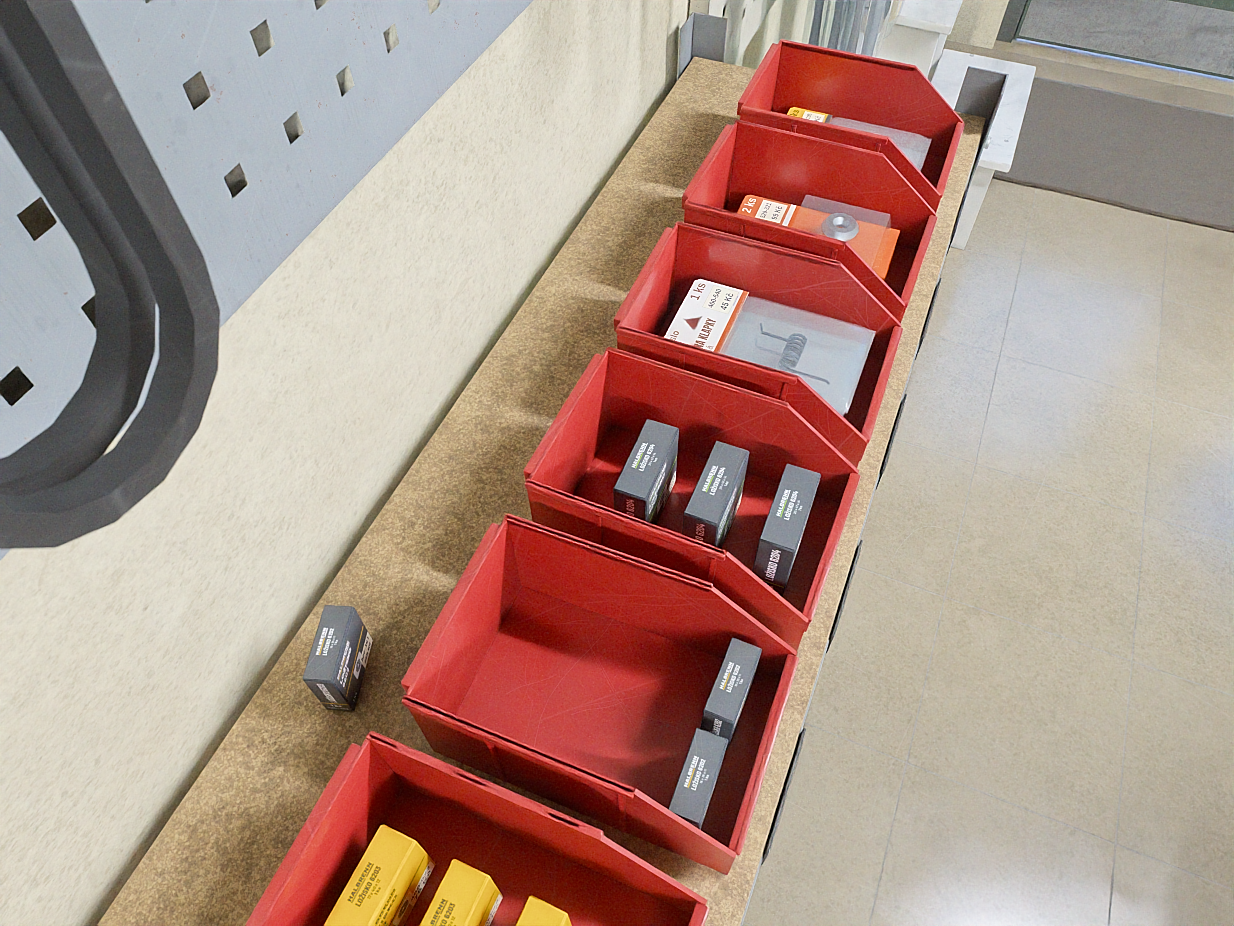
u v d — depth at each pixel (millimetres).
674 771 441
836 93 732
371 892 367
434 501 544
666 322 628
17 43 119
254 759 451
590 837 358
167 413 160
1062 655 1404
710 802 432
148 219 140
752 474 548
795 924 1183
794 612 448
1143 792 1276
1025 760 1307
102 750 400
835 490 526
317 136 374
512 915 404
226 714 485
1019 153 2180
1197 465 1619
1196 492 1584
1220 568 1492
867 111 734
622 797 370
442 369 598
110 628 381
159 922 407
